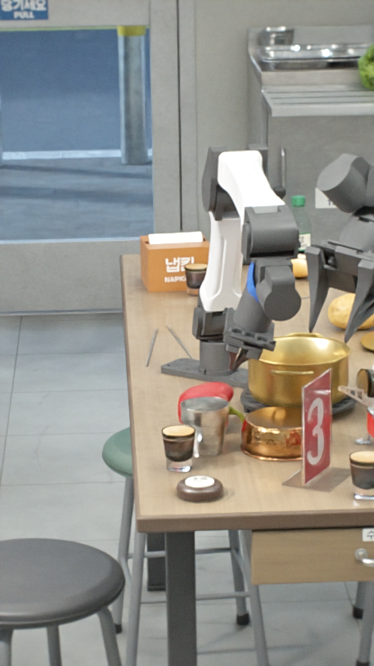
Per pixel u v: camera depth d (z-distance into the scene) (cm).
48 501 490.5
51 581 322.1
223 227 313.5
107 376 593.3
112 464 382.8
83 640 410.5
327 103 563.8
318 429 283.5
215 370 331.2
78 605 314.8
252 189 294.7
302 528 273.9
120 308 665.8
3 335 639.3
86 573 325.0
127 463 379.5
